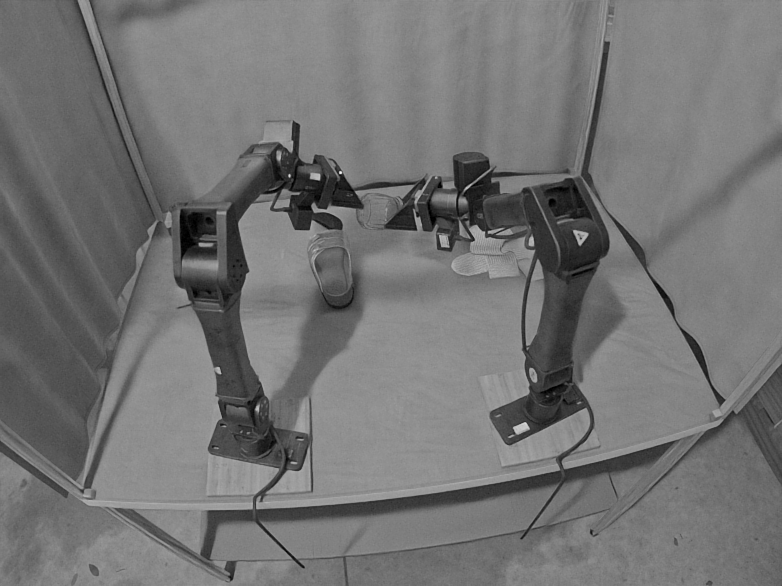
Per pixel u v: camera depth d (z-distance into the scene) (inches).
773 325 27.11
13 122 27.58
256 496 30.23
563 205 25.90
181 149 49.72
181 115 47.19
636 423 33.05
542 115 51.20
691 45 31.63
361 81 47.52
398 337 40.60
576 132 53.71
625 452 32.48
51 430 29.31
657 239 42.00
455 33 43.70
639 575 51.31
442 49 45.04
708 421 32.15
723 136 30.12
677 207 37.79
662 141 39.26
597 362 37.34
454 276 45.23
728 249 31.55
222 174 53.30
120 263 45.98
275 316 43.01
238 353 27.55
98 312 40.26
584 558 54.43
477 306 42.47
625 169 46.04
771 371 27.93
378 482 31.76
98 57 39.15
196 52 42.57
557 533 57.55
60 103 34.21
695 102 32.82
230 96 46.10
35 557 55.34
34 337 29.65
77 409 34.44
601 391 35.40
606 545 55.20
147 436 34.68
